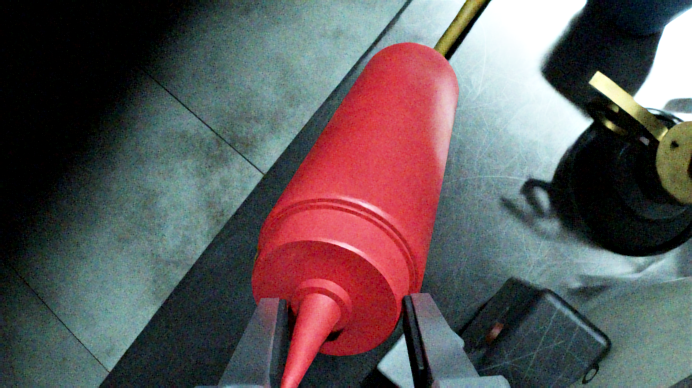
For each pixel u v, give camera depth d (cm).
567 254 35.6
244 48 130.8
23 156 138.4
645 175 27.0
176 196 130.6
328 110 38.7
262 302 15.9
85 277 132.9
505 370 22.8
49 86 138.7
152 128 133.0
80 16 138.8
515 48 37.1
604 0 34.5
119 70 135.7
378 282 15.6
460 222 36.8
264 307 15.7
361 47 126.4
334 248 15.4
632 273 34.9
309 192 16.8
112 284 131.6
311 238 15.5
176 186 130.8
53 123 137.6
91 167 134.8
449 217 37.0
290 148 39.0
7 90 140.8
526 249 36.1
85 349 131.6
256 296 17.1
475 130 37.1
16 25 142.1
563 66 36.5
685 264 34.4
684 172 25.5
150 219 131.3
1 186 138.9
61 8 140.0
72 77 137.7
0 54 142.2
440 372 12.6
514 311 24.4
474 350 25.9
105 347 130.8
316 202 16.7
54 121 137.6
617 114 27.4
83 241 133.7
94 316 131.8
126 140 133.8
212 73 131.6
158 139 132.5
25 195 137.4
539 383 22.5
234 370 12.9
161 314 39.5
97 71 136.7
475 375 12.5
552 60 36.7
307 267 16.0
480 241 36.5
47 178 136.7
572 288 35.4
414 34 38.2
